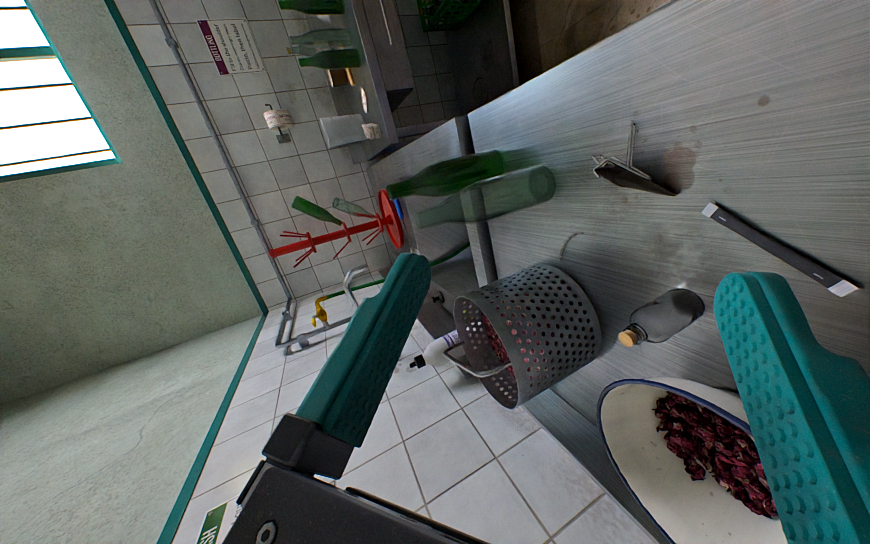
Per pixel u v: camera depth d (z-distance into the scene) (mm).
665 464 371
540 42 1371
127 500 663
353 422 89
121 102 1235
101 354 1387
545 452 547
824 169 206
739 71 227
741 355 80
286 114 1387
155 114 1286
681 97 266
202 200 1419
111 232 1310
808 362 65
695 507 344
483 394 715
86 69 1175
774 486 65
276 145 1491
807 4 190
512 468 533
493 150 550
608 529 422
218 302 1539
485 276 724
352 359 93
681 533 336
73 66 1159
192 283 1475
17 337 1258
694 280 309
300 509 57
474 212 668
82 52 1161
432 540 50
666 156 293
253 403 886
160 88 1271
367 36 1035
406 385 809
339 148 1615
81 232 1270
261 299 1614
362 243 1781
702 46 241
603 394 354
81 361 1363
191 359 1294
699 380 341
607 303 427
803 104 205
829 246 216
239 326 1547
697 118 260
